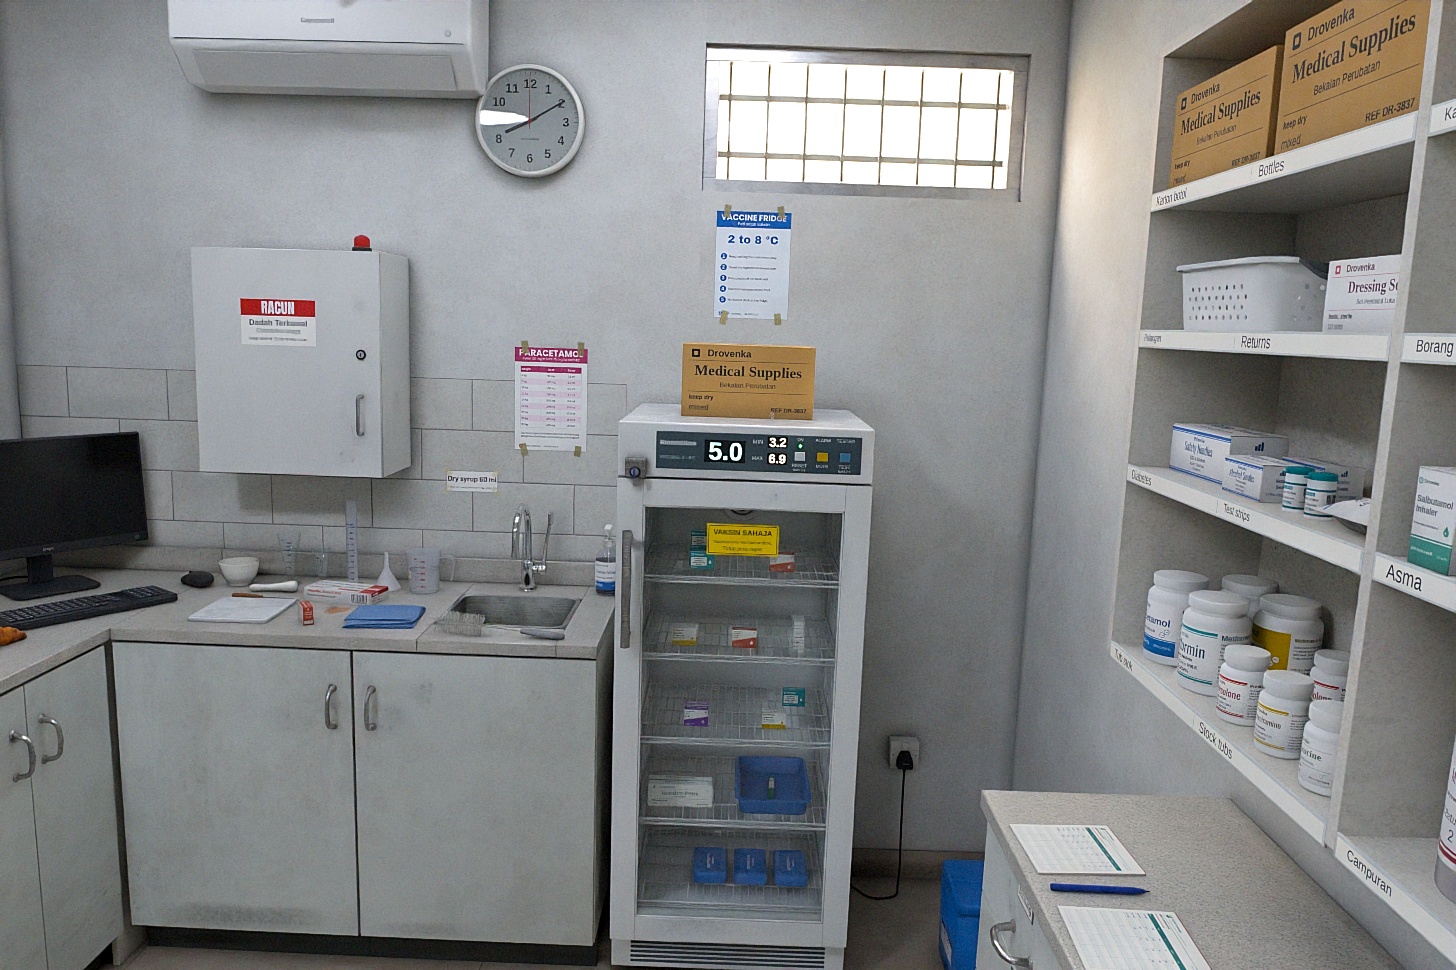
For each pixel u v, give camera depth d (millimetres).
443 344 2954
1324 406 1509
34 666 2220
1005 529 3017
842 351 2944
